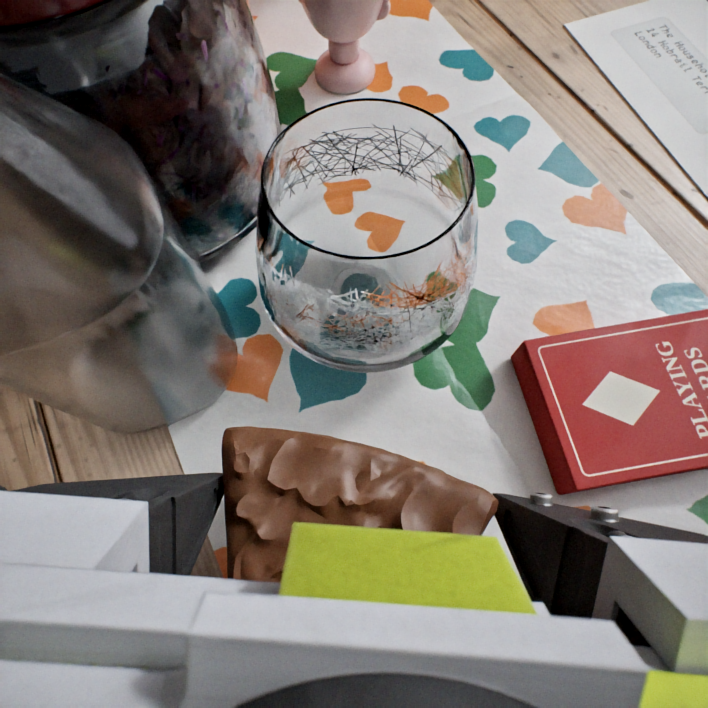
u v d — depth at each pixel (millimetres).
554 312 225
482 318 225
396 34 306
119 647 58
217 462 205
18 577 64
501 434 204
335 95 287
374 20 252
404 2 319
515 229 244
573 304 227
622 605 82
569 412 187
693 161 256
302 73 295
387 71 293
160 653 58
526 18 309
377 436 206
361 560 57
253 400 215
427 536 63
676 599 71
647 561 80
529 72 289
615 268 233
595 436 183
